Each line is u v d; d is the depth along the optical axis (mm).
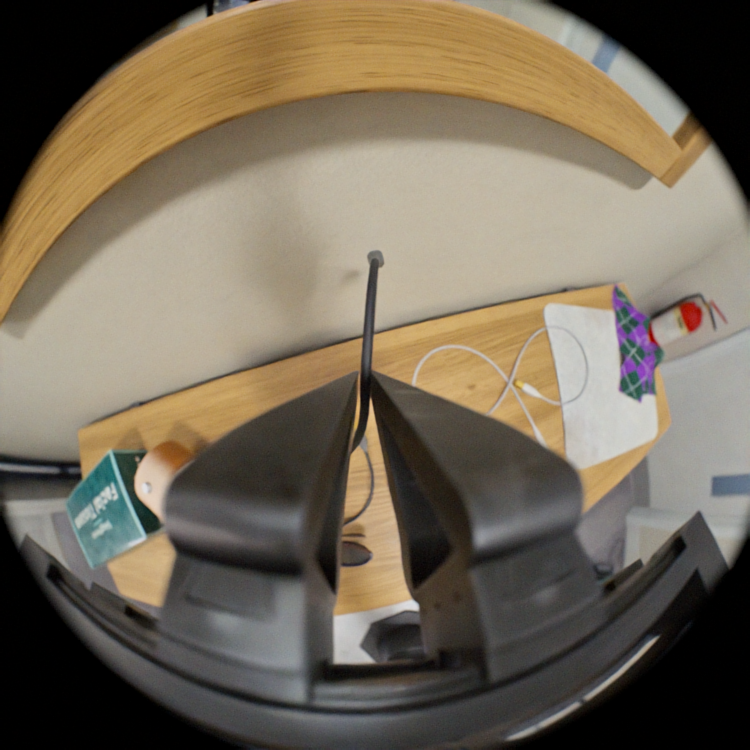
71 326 101
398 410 57
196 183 81
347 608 221
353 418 83
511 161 116
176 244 109
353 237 165
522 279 306
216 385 283
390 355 303
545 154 107
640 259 307
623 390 301
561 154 105
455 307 347
